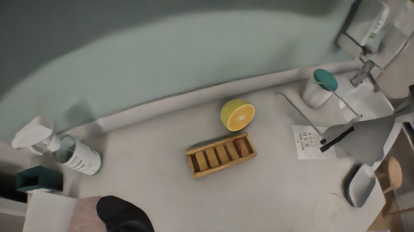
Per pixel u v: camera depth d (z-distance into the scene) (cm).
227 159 31.8
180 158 33.9
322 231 23.8
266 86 44.5
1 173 29.3
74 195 27.3
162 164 33.0
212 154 32.4
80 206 26.0
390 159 68.4
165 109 38.0
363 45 27.4
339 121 39.3
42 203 16.5
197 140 36.2
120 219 23.5
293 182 30.6
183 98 36.8
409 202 60.7
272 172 32.1
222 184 31.0
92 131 34.1
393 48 36.2
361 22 24.2
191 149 35.0
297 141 36.0
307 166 32.4
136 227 25.2
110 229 23.8
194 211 28.0
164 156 34.0
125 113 33.7
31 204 13.9
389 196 86.3
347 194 26.7
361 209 24.6
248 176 31.8
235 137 34.0
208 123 38.6
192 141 36.0
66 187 28.0
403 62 64.3
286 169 32.3
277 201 28.6
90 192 28.3
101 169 31.5
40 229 14.5
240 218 27.2
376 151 18.7
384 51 55.7
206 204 28.8
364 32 24.7
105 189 29.1
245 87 41.4
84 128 31.9
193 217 27.3
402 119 14.4
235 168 32.8
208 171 30.1
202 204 28.8
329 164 32.3
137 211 26.6
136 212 26.2
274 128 37.9
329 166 32.0
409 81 62.9
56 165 30.7
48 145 18.0
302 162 33.0
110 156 33.4
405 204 65.8
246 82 39.6
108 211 26.3
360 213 24.1
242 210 28.0
